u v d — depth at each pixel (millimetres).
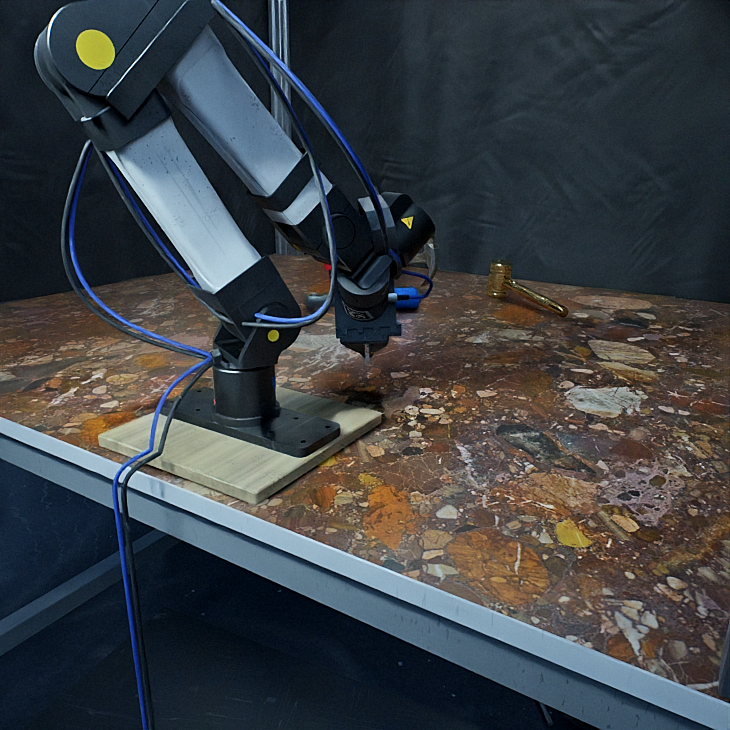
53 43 439
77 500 2182
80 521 2059
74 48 446
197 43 499
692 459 624
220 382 616
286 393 740
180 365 873
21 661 1491
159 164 518
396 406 743
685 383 837
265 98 1725
